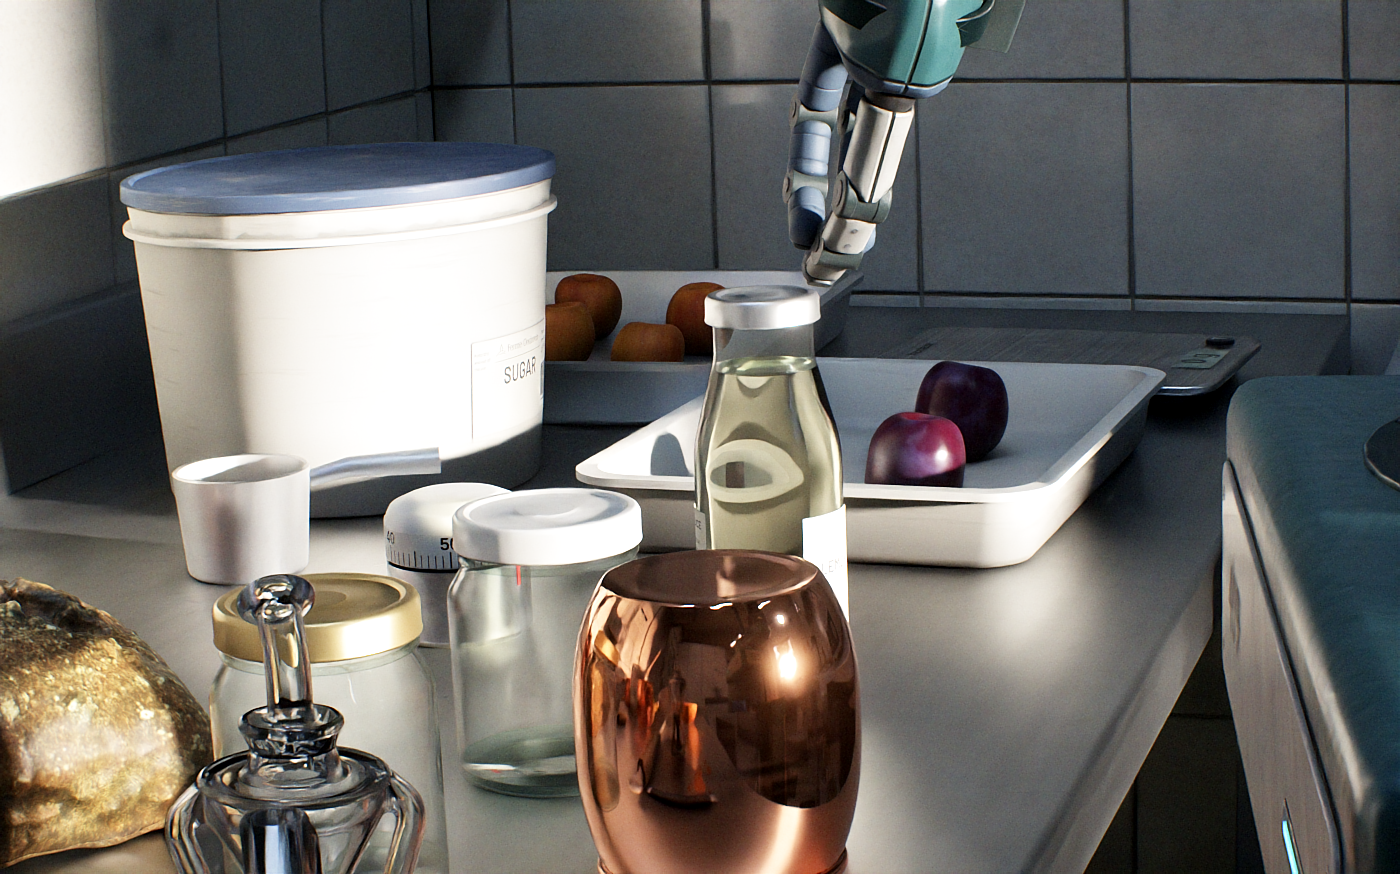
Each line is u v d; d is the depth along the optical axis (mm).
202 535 1342
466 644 1223
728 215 2093
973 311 2011
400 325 1449
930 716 1106
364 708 1145
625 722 905
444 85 2140
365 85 2031
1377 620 437
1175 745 2075
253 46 1863
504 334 1492
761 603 901
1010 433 1587
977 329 1835
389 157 1581
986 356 1742
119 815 983
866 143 1010
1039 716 1099
